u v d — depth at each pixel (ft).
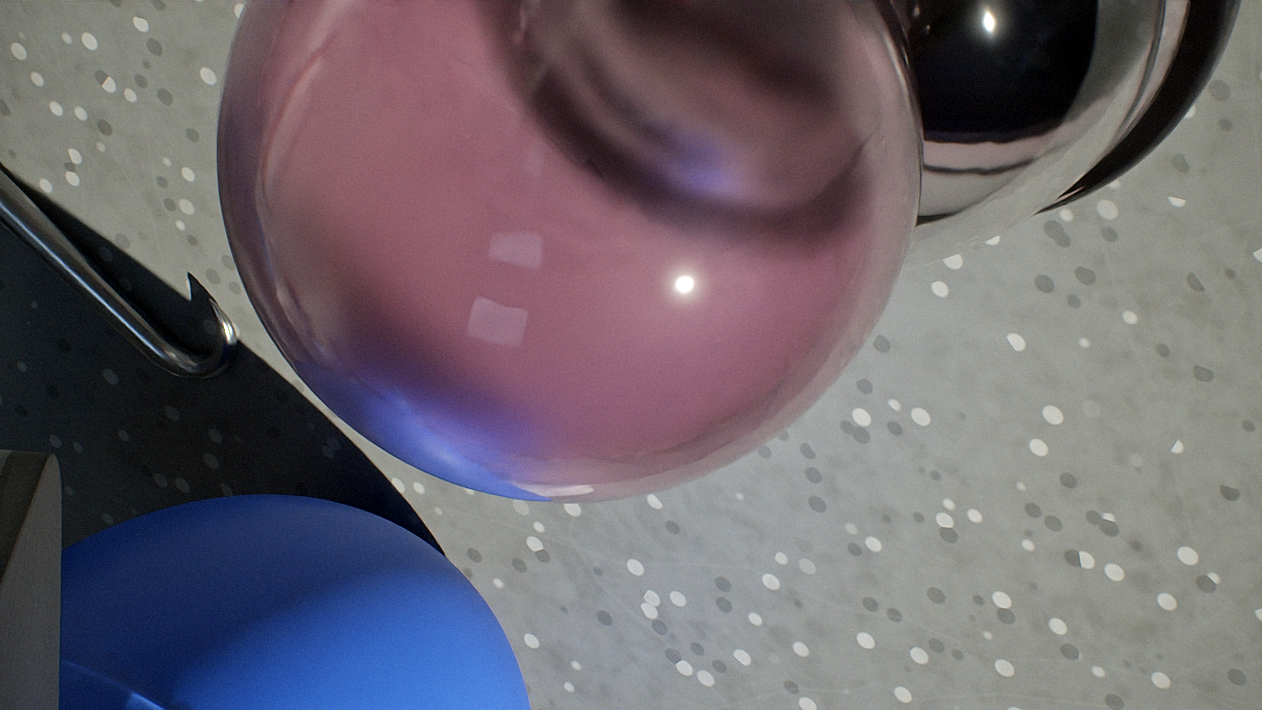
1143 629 0.952
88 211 1.080
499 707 1.011
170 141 1.043
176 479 1.129
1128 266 0.887
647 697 1.070
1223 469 0.907
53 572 0.500
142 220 1.069
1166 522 0.927
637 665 1.064
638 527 1.031
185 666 0.948
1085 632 0.963
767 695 1.042
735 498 1.004
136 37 1.027
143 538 0.999
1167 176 0.866
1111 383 0.911
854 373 0.955
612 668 1.071
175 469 1.126
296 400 1.078
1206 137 0.854
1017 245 0.902
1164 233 0.876
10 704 0.468
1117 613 0.953
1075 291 0.900
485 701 1.005
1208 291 0.879
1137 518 0.931
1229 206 0.862
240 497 1.034
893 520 0.977
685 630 1.045
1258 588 0.923
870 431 0.963
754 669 1.039
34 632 0.485
